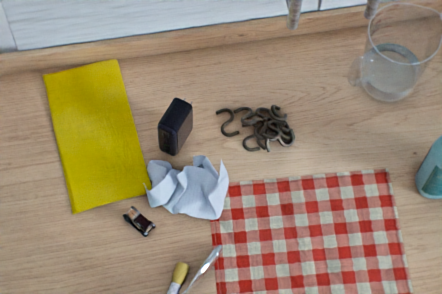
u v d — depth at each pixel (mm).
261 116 1425
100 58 1462
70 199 1361
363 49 1498
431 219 1363
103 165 1387
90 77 1456
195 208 1339
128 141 1405
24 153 1396
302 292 1306
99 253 1325
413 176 1395
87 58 1455
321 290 1308
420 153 1413
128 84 1456
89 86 1449
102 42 1432
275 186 1380
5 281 1303
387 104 1452
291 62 1483
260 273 1316
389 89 1403
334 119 1437
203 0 894
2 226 1340
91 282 1305
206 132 1420
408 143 1421
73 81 1452
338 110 1444
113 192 1366
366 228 1353
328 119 1436
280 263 1325
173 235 1341
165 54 1483
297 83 1465
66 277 1308
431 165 1297
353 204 1370
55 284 1302
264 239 1341
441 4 1499
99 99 1439
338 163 1402
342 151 1411
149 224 1317
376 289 1310
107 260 1321
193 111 1437
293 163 1400
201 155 1355
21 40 901
